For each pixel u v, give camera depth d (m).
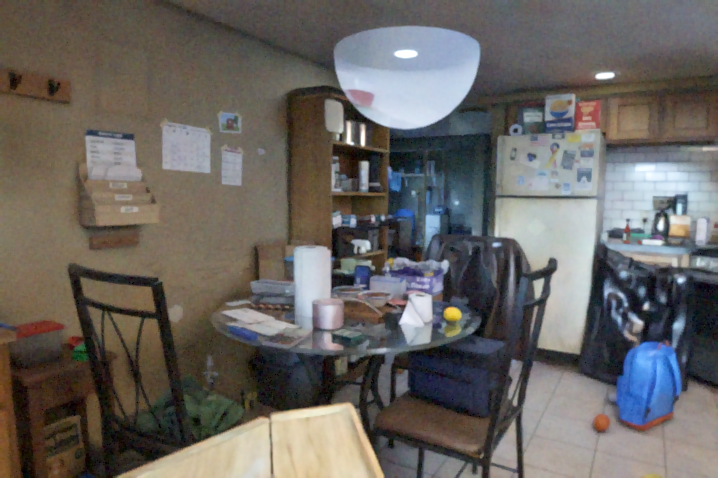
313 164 2.812
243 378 2.683
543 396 2.915
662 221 3.543
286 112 2.865
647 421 2.463
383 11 2.211
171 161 2.191
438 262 2.360
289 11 2.219
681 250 3.123
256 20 2.336
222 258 2.499
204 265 2.398
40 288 1.730
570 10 2.145
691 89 3.276
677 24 2.262
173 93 2.177
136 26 1.992
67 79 1.765
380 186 3.295
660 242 3.253
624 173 3.820
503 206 3.561
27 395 1.452
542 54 2.829
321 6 2.158
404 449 2.290
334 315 1.713
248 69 2.573
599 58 2.874
